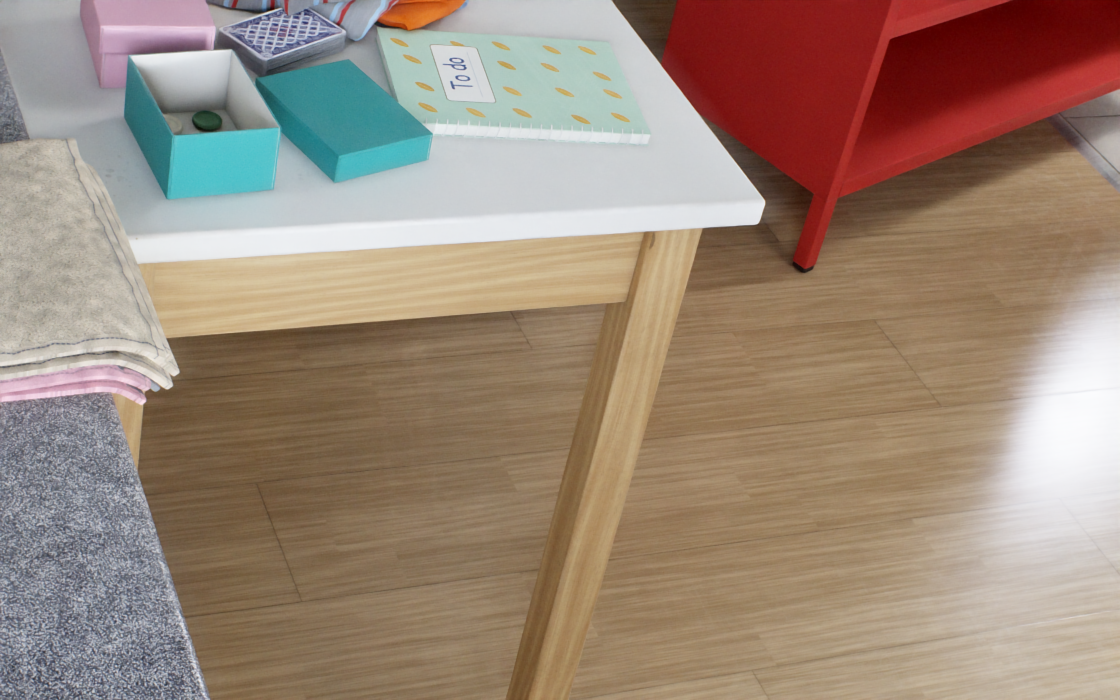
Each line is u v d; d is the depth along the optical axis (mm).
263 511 2246
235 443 2328
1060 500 2547
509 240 1534
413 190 1465
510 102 1572
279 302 1489
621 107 1599
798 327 2742
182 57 1456
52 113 1453
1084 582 2427
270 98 1492
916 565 2391
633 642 2195
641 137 1571
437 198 1462
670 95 1654
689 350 2650
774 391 2614
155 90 1463
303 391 2427
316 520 2251
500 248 1536
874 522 2440
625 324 1629
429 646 2130
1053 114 3120
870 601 2324
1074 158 3288
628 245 1584
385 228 1427
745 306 2758
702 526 2372
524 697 1898
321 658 2087
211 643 2074
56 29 1547
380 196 1450
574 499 1752
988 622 2335
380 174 1473
